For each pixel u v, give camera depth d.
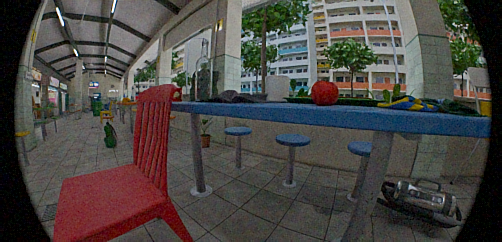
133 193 0.365
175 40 3.439
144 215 0.309
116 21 3.354
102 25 3.307
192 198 0.970
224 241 0.605
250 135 2.063
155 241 0.506
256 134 2.003
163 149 0.457
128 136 2.488
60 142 1.338
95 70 8.140
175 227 0.397
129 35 4.434
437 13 0.530
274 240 0.617
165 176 0.395
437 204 0.306
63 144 1.308
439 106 0.166
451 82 0.578
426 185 0.682
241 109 0.347
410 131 0.152
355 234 0.408
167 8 2.964
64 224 0.115
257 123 1.980
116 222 0.224
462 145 0.525
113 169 0.478
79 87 4.923
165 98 0.486
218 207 0.900
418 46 0.789
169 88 0.457
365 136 1.223
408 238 0.347
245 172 1.461
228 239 0.622
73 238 0.103
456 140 0.586
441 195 0.315
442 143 0.671
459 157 0.540
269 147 1.898
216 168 1.528
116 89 11.872
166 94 0.482
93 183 0.332
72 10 1.738
